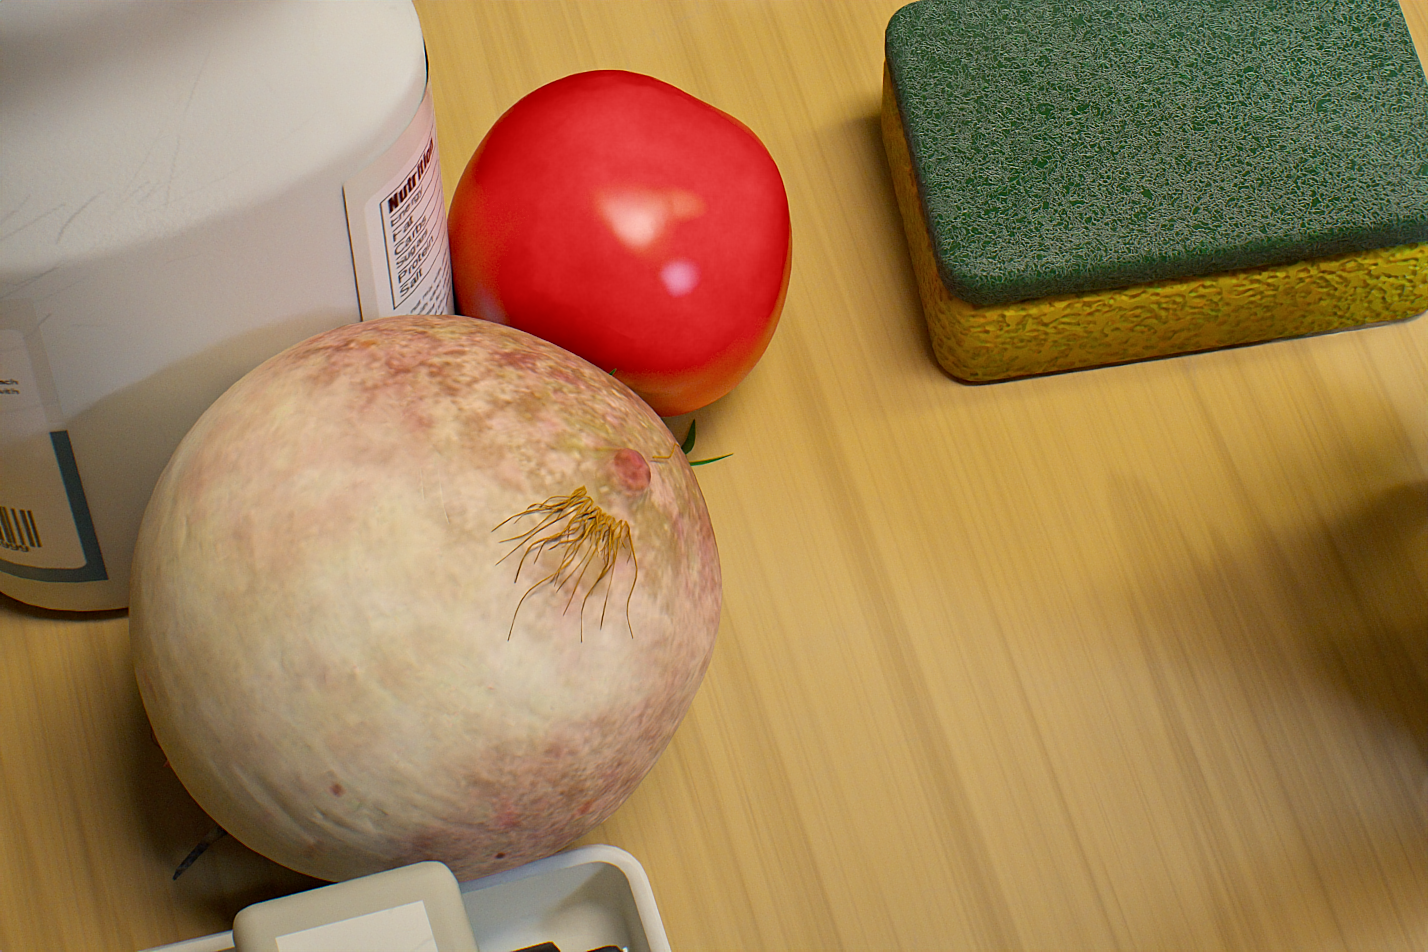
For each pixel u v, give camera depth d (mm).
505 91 692
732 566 624
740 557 625
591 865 565
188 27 522
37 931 577
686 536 540
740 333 603
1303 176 638
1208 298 639
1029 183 637
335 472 527
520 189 599
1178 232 630
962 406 645
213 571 528
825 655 612
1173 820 591
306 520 524
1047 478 635
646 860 587
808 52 698
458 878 547
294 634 520
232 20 527
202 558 530
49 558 598
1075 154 641
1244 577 622
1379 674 609
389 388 536
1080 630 615
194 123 534
